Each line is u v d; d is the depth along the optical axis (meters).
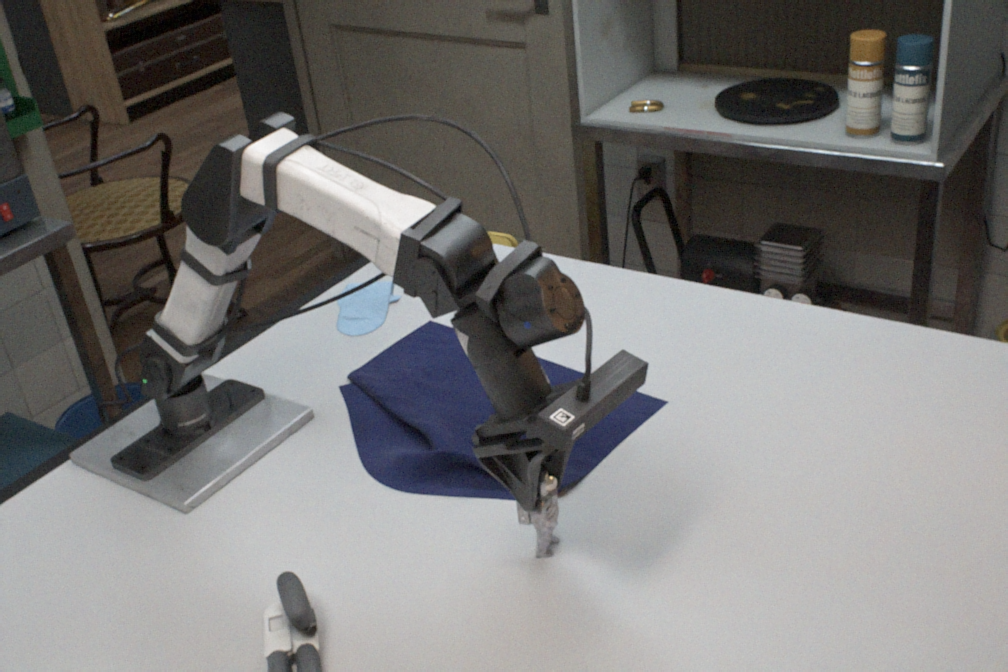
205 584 1.118
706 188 2.957
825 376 1.322
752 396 1.303
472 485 1.211
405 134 3.304
